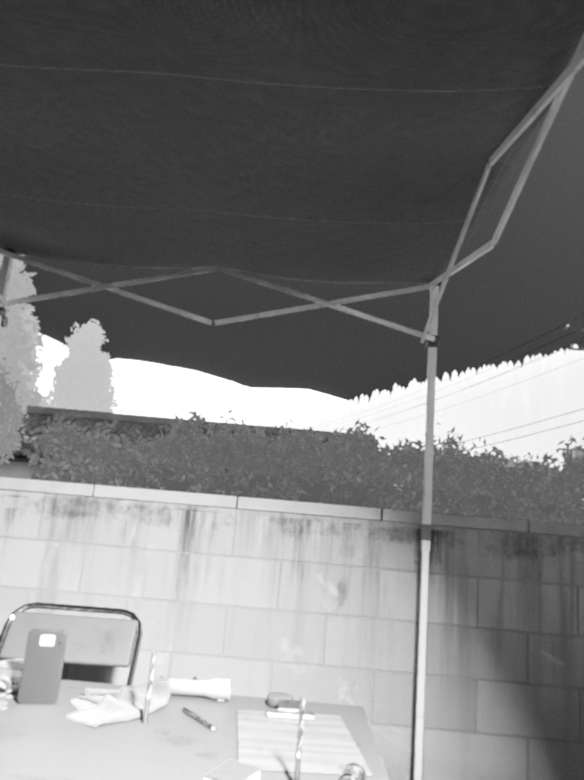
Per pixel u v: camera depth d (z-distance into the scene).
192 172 1.761
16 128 1.640
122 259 2.479
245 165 1.706
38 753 1.019
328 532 2.515
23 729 1.121
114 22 1.260
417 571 2.485
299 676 2.396
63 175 1.841
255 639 2.426
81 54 1.343
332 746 1.154
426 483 2.369
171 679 1.413
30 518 2.529
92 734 1.125
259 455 5.481
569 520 4.980
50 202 2.010
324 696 2.380
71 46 1.322
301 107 1.449
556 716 2.363
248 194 1.854
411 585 2.469
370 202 1.862
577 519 4.951
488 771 2.322
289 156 1.654
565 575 2.476
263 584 2.471
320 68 1.321
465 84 1.354
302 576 2.477
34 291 28.653
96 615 2.446
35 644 1.288
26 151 1.747
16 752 1.016
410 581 2.472
